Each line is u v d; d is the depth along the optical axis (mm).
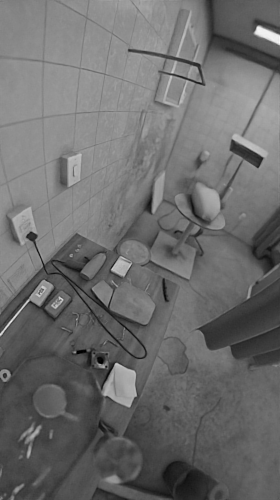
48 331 599
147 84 739
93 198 945
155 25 446
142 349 636
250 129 1739
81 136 568
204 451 880
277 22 556
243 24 758
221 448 894
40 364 371
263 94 1348
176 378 1292
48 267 777
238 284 2178
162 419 1047
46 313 641
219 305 1889
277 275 1473
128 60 493
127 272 862
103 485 626
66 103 410
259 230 2477
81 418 304
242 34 907
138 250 1423
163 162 2369
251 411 1121
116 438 248
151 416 1055
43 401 293
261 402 1181
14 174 398
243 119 1698
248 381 1328
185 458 839
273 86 1242
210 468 780
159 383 1245
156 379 1264
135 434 944
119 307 704
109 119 657
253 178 2150
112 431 377
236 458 827
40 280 726
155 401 1140
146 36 461
